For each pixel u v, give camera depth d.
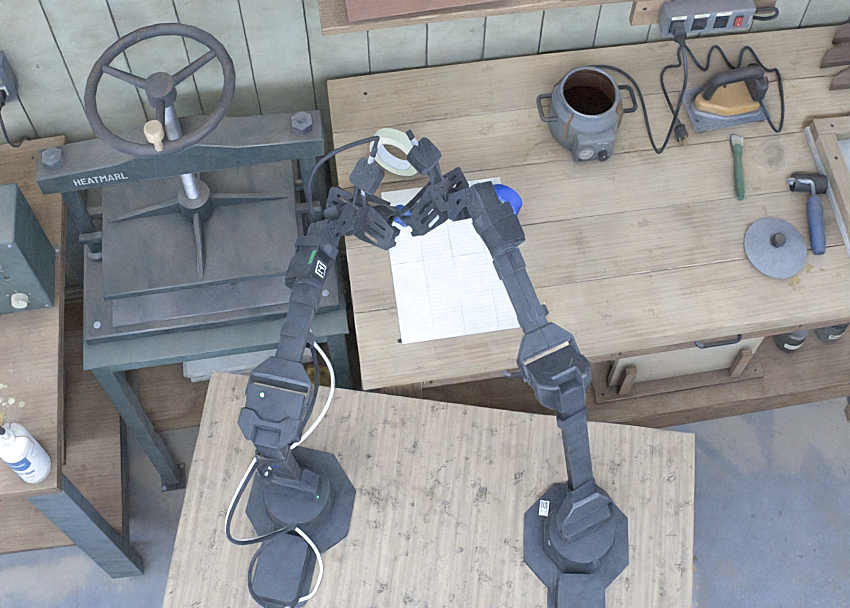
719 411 2.742
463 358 2.009
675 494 1.966
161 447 2.626
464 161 2.211
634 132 2.246
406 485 1.977
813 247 2.098
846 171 2.146
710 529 2.768
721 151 2.224
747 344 2.610
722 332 2.056
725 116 2.233
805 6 2.366
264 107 2.407
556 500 1.954
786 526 2.769
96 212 2.141
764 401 2.733
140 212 2.118
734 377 2.716
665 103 2.281
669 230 2.136
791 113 2.272
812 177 2.151
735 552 2.739
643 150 2.227
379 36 2.258
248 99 2.373
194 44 2.189
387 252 2.113
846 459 2.851
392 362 2.006
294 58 2.278
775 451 2.864
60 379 2.073
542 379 1.640
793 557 2.730
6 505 2.573
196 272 2.075
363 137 2.239
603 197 2.171
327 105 2.437
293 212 2.136
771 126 2.213
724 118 2.231
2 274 1.987
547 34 2.334
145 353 2.147
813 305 2.058
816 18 2.408
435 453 2.006
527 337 1.680
